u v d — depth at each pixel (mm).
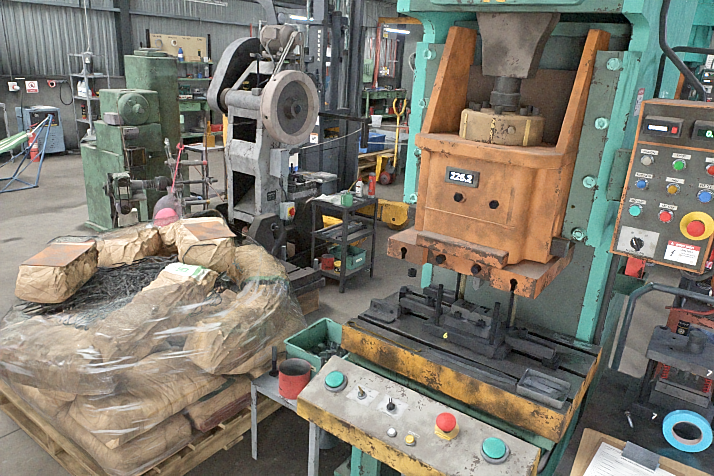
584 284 1862
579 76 1462
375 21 14598
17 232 4838
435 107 1689
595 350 1837
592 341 1995
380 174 7483
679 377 1736
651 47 1503
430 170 1644
